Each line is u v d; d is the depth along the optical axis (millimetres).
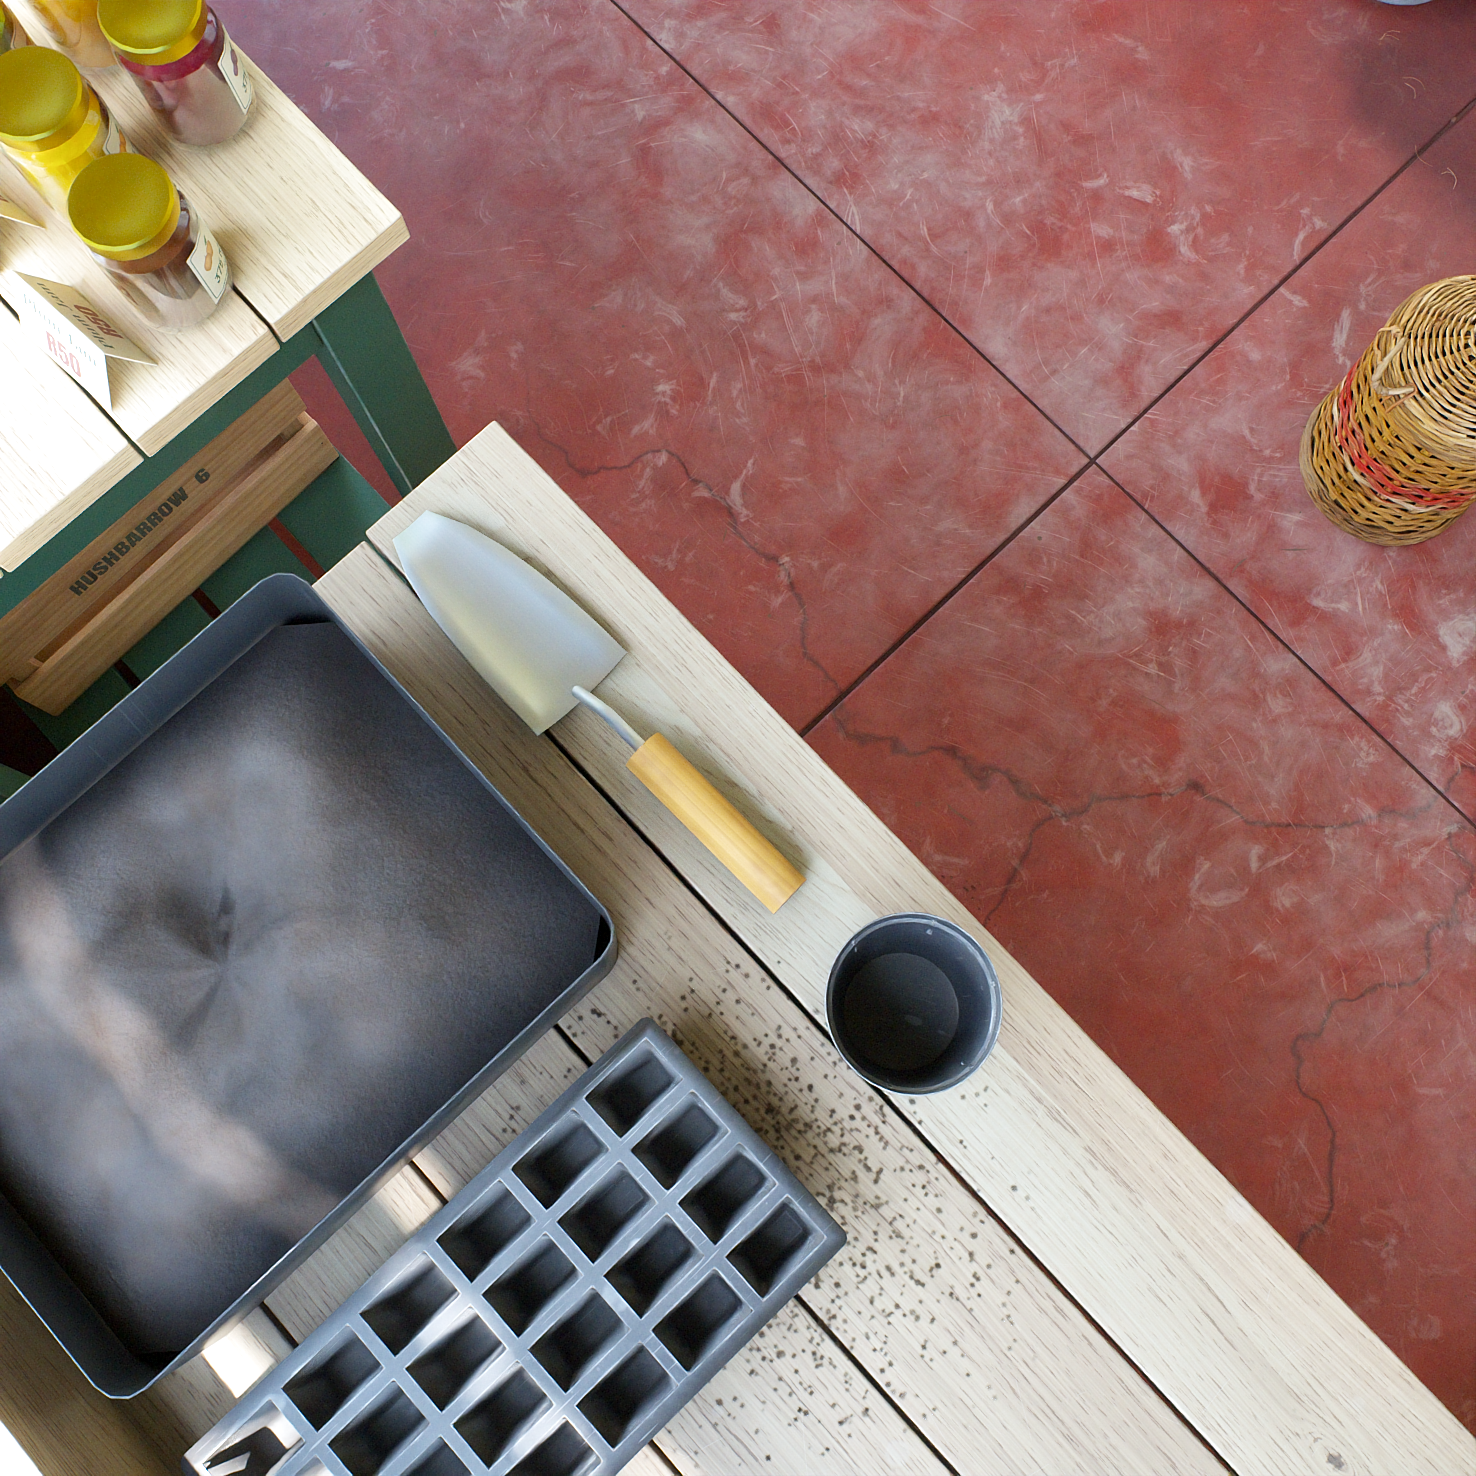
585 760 980
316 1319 914
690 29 2079
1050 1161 927
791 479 1949
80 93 1061
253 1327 913
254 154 1180
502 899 877
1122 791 1864
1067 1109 933
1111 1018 1810
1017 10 2080
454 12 2089
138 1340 844
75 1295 844
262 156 1179
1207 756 1872
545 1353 879
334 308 1250
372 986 848
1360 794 1860
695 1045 943
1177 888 1840
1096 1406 899
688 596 1919
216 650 899
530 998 875
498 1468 849
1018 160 2035
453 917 863
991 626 1907
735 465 1953
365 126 2055
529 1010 875
